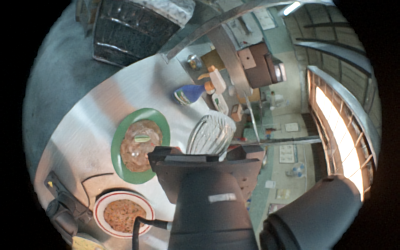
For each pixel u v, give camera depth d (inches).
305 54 62.04
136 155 9.80
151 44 26.03
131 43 22.68
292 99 114.73
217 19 8.02
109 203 6.09
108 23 10.46
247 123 168.67
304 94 98.15
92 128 6.95
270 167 98.23
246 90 15.32
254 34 81.40
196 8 44.40
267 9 45.81
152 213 9.82
